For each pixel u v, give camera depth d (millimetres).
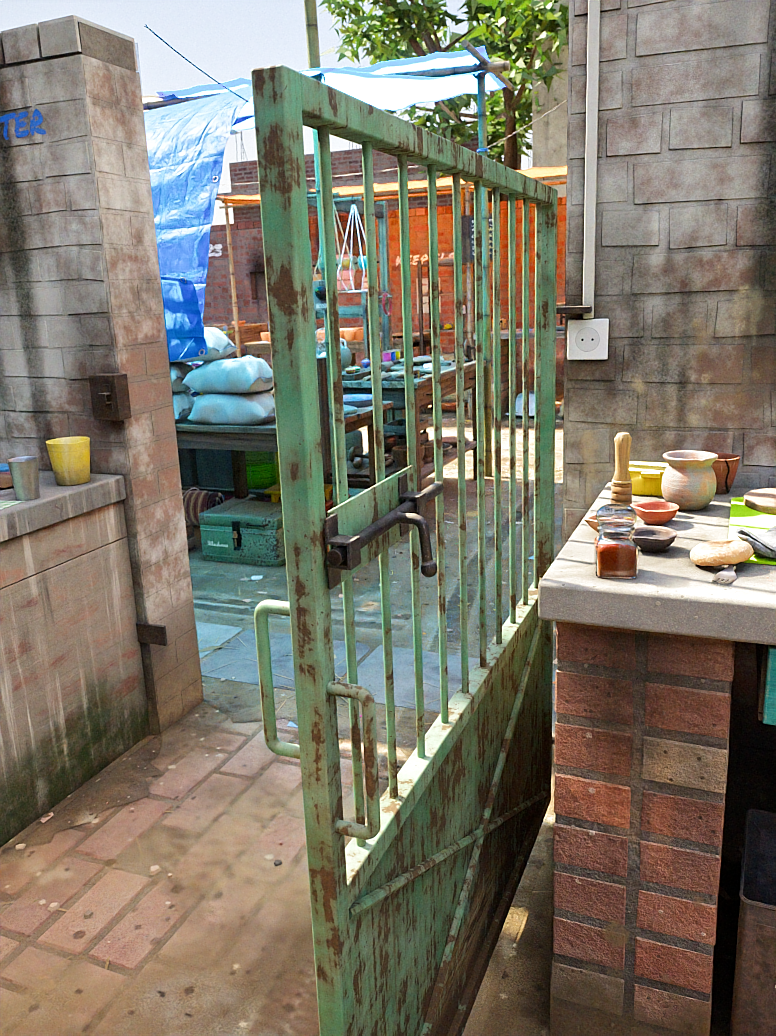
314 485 796
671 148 1643
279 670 2948
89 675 2296
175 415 3961
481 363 1320
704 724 1211
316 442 795
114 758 2411
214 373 3843
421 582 3783
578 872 1351
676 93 1618
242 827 2085
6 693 2033
